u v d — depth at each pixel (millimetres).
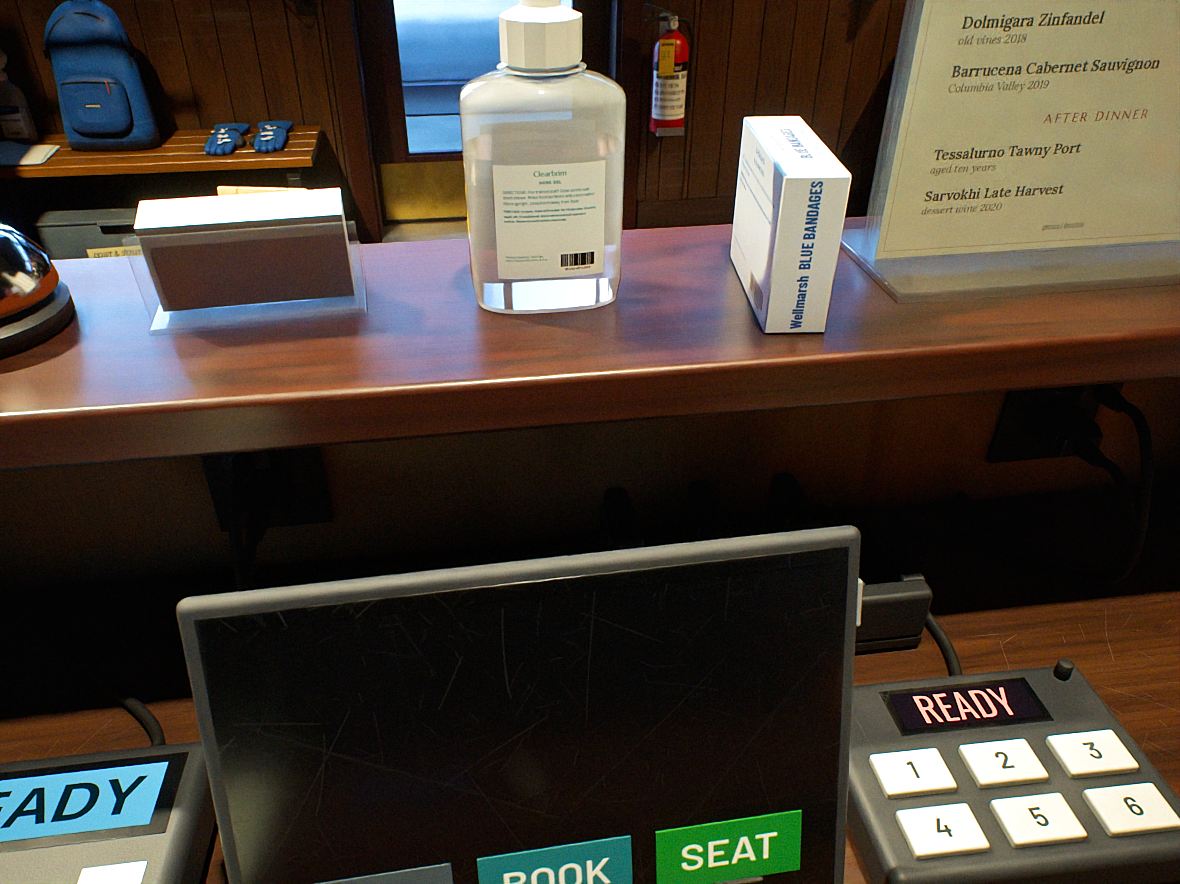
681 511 632
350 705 332
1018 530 633
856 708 468
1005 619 562
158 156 2935
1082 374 436
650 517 631
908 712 465
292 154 2956
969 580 591
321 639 323
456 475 588
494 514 610
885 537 557
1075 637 550
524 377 395
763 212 422
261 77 3153
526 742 348
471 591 327
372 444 566
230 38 3074
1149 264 494
